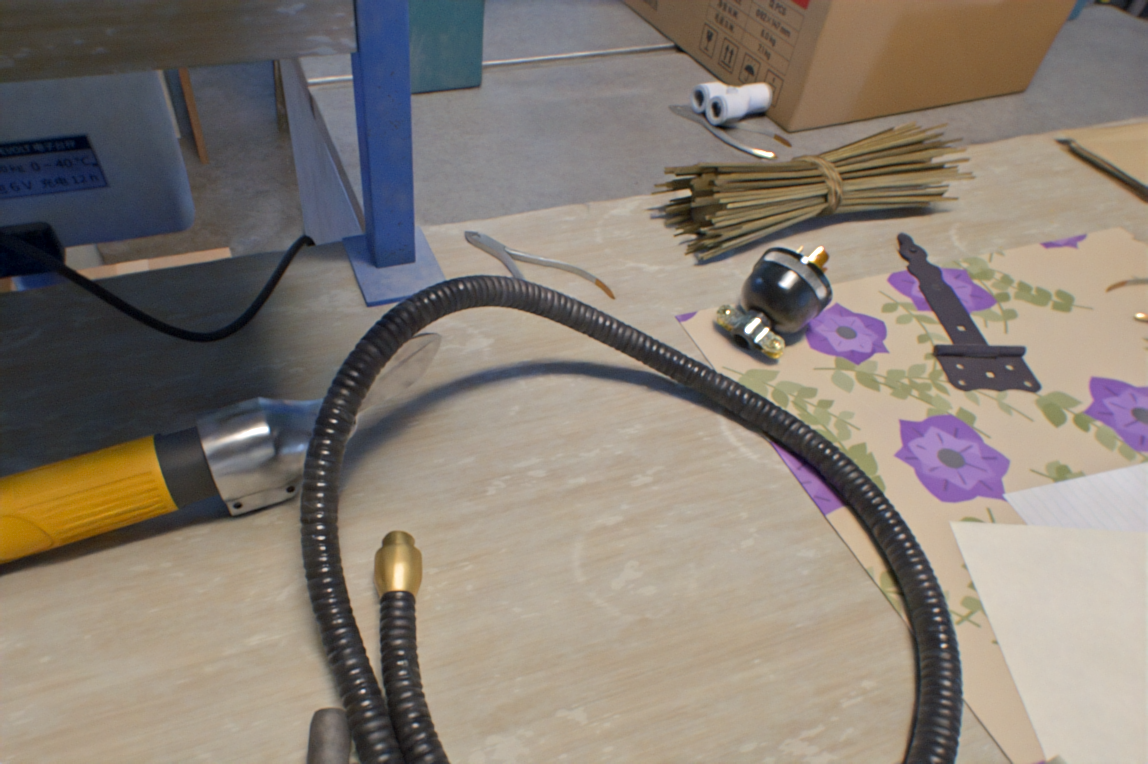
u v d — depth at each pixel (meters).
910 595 0.399
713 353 0.528
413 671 0.351
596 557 0.418
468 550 0.417
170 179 0.572
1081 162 0.731
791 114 0.768
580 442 0.471
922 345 0.545
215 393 0.481
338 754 0.328
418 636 0.383
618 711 0.364
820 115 0.778
